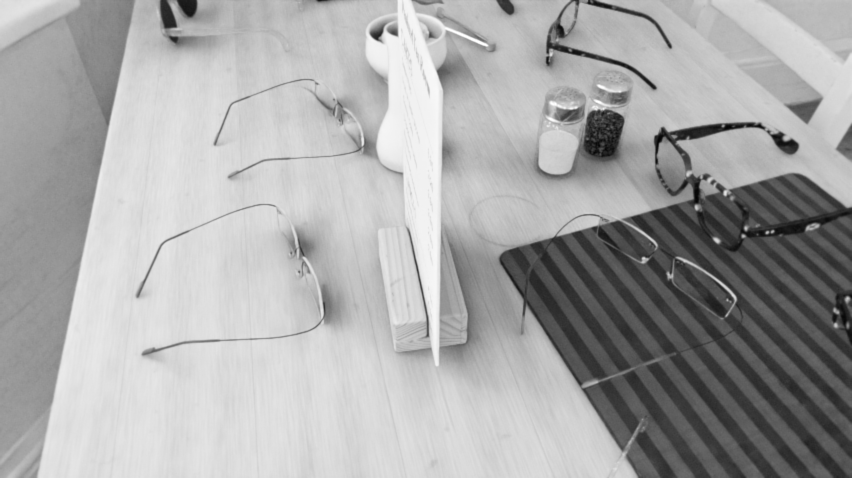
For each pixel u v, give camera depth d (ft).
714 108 2.293
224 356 1.527
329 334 1.573
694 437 1.364
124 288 1.684
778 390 1.446
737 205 1.647
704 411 1.408
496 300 1.649
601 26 2.759
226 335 1.572
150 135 2.185
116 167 2.058
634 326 1.578
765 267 1.720
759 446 1.348
